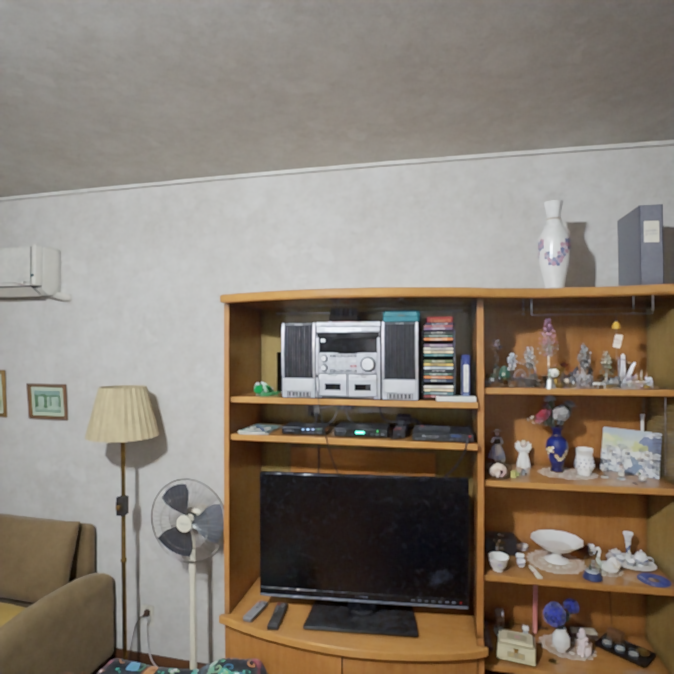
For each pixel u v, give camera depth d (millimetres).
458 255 2342
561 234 1937
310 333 2079
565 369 2196
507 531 2242
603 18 1331
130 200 2749
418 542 2037
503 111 1887
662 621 1941
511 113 1903
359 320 2250
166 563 2669
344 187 2472
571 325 2193
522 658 1935
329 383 2035
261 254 2567
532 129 2043
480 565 1933
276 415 2500
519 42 1448
